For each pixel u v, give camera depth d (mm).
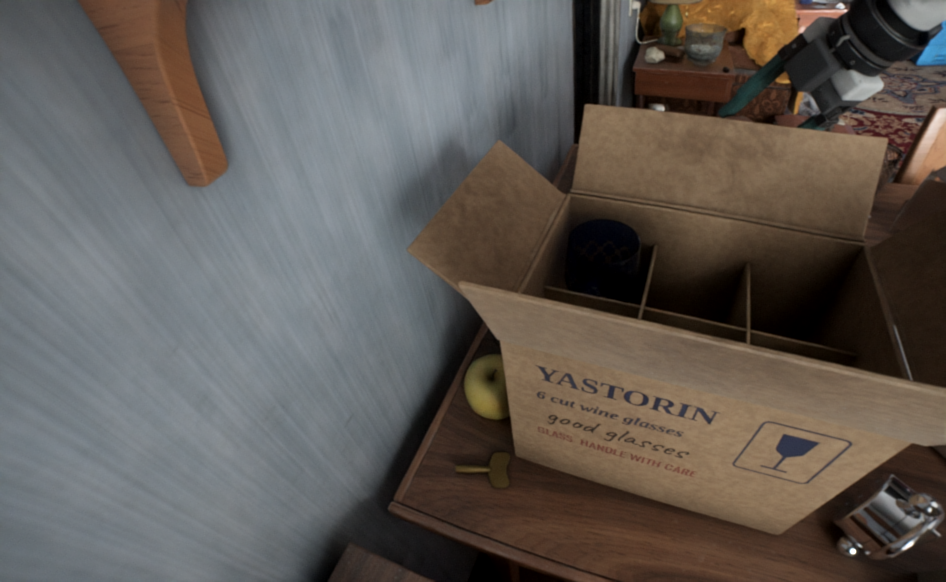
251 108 234
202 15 192
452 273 304
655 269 423
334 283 339
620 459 362
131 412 198
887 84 2686
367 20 306
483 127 546
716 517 368
